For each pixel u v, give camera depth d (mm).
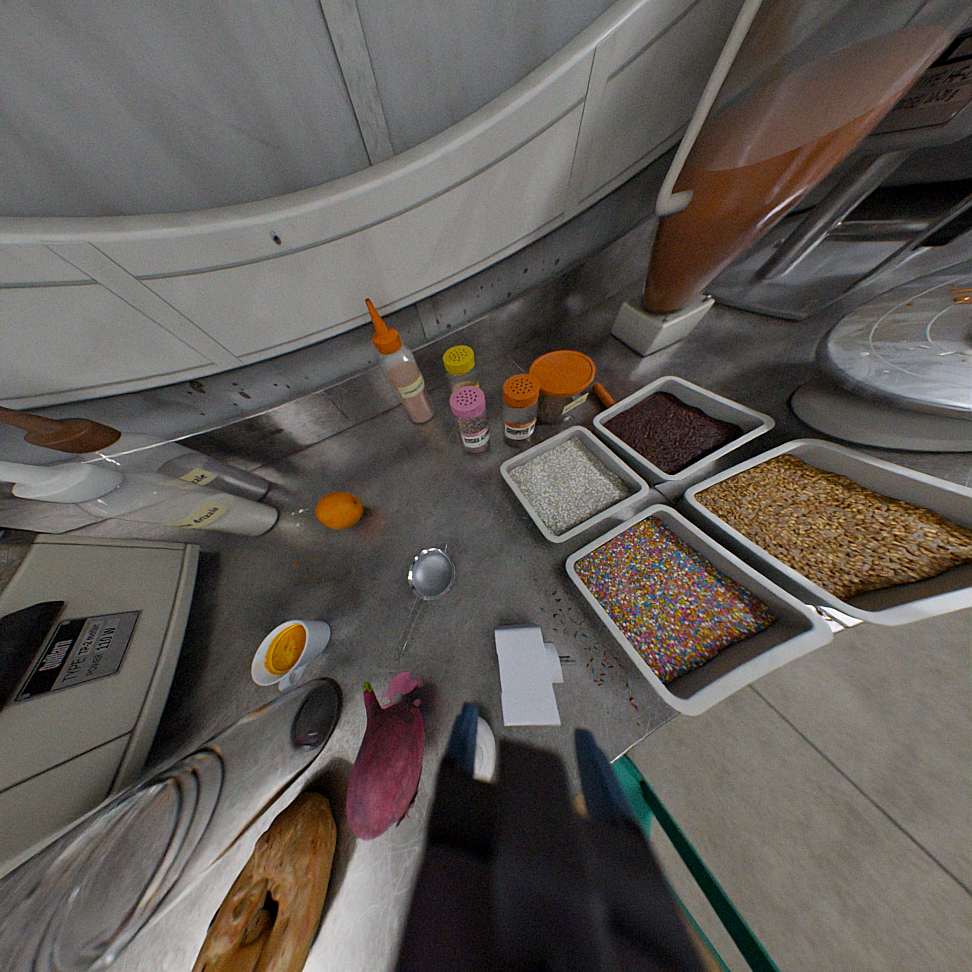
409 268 348
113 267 274
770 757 852
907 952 758
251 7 254
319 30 267
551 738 257
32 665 277
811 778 838
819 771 842
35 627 274
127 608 327
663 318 452
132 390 337
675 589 282
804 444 324
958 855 800
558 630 294
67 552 321
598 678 272
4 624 275
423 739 247
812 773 841
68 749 274
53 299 280
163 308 296
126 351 312
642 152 409
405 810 224
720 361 457
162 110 262
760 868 788
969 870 794
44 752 267
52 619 281
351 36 272
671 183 326
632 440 382
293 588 371
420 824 249
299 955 224
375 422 523
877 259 482
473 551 357
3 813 252
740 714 888
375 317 335
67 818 266
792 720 880
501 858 78
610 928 87
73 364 311
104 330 298
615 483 352
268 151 284
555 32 330
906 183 536
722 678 233
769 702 897
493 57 314
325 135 290
